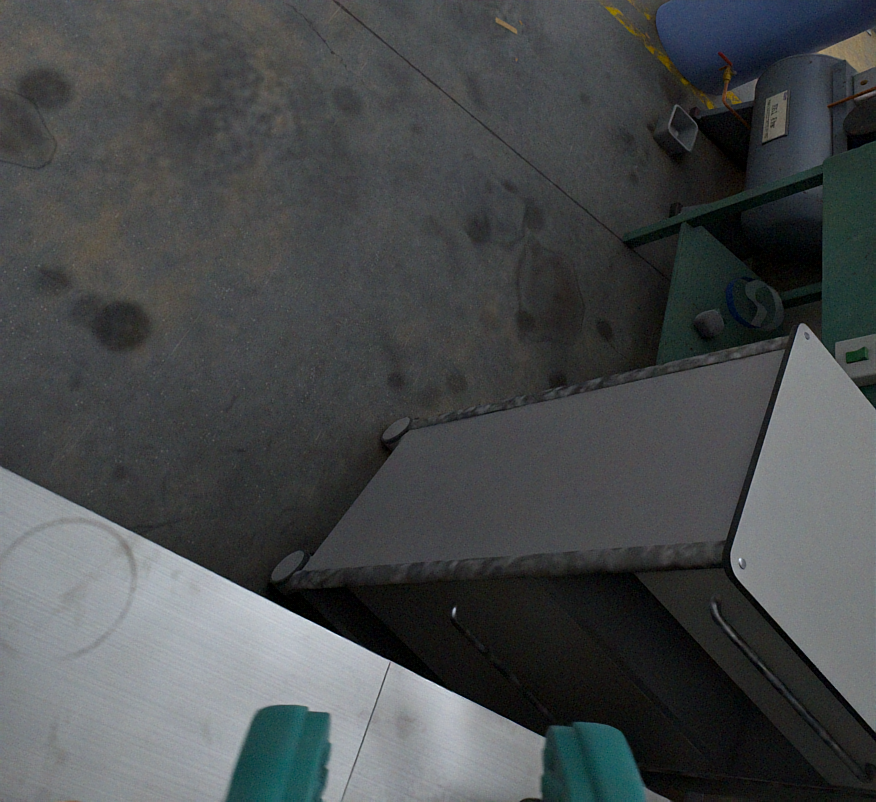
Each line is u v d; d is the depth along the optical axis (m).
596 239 2.478
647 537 0.986
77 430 1.347
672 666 1.128
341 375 1.712
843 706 0.938
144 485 1.379
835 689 0.892
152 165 1.631
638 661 1.093
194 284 1.585
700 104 3.300
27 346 1.351
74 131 1.556
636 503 1.053
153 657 0.469
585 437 1.259
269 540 1.475
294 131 1.899
